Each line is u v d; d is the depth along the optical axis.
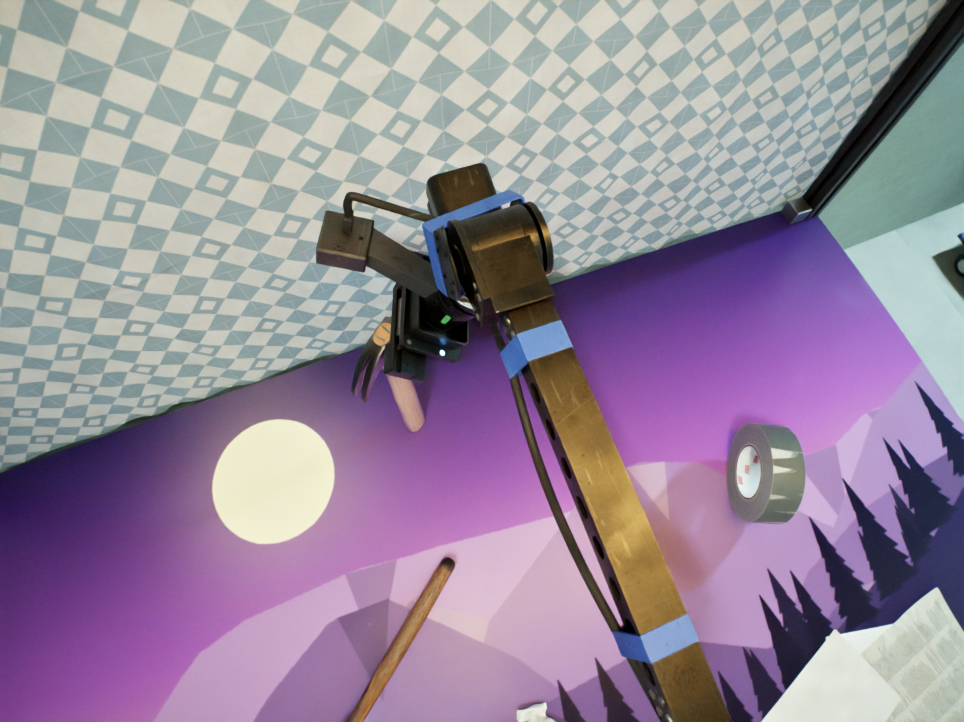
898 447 0.857
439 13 0.442
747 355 0.922
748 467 0.799
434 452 0.837
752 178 0.898
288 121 0.475
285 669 0.701
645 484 0.824
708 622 0.741
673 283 0.979
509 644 0.725
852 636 0.731
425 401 0.872
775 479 0.687
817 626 0.739
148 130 0.424
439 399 0.874
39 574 0.733
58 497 0.784
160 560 0.754
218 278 0.631
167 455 0.820
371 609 0.739
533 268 0.359
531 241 0.363
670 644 0.294
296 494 0.803
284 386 0.875
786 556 0.781
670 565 0.774
